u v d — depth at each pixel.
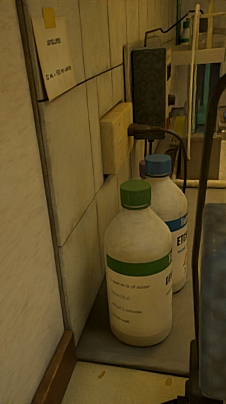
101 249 0.612
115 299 0.489
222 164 1.132
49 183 0.401
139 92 0.760
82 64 0.481
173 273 0.583
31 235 0.374
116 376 0.469
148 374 0.469
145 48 0.745
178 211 0.544
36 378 0.403
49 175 0.396
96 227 0.575
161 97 0.755
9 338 0.340
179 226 0.555
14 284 0.344
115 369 0.478
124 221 0.457
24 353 0.372
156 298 0.475
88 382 0.464
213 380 0.201
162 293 0.478
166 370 0.466
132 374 0.470
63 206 0.431
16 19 0.332
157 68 0.734
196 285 0.332
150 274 0.457
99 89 0.564
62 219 0.429
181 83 2.449
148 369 0.473
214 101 0.204
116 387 0.455
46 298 0.419
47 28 0.370
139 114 0.778
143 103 0.767
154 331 0.495
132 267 0.453
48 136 0.381
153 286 0.466
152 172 0.540
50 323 0.434
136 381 0.461
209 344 0.192
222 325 0.185
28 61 0.348
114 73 0.655
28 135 0.359
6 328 0.334
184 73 2.421
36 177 0.380
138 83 0.754
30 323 0.381
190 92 0.919
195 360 0.381
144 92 0.758
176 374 0.467
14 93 0.331
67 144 0.436
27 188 0.361
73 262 0.473
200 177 0.248
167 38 1.537
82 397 0.447
